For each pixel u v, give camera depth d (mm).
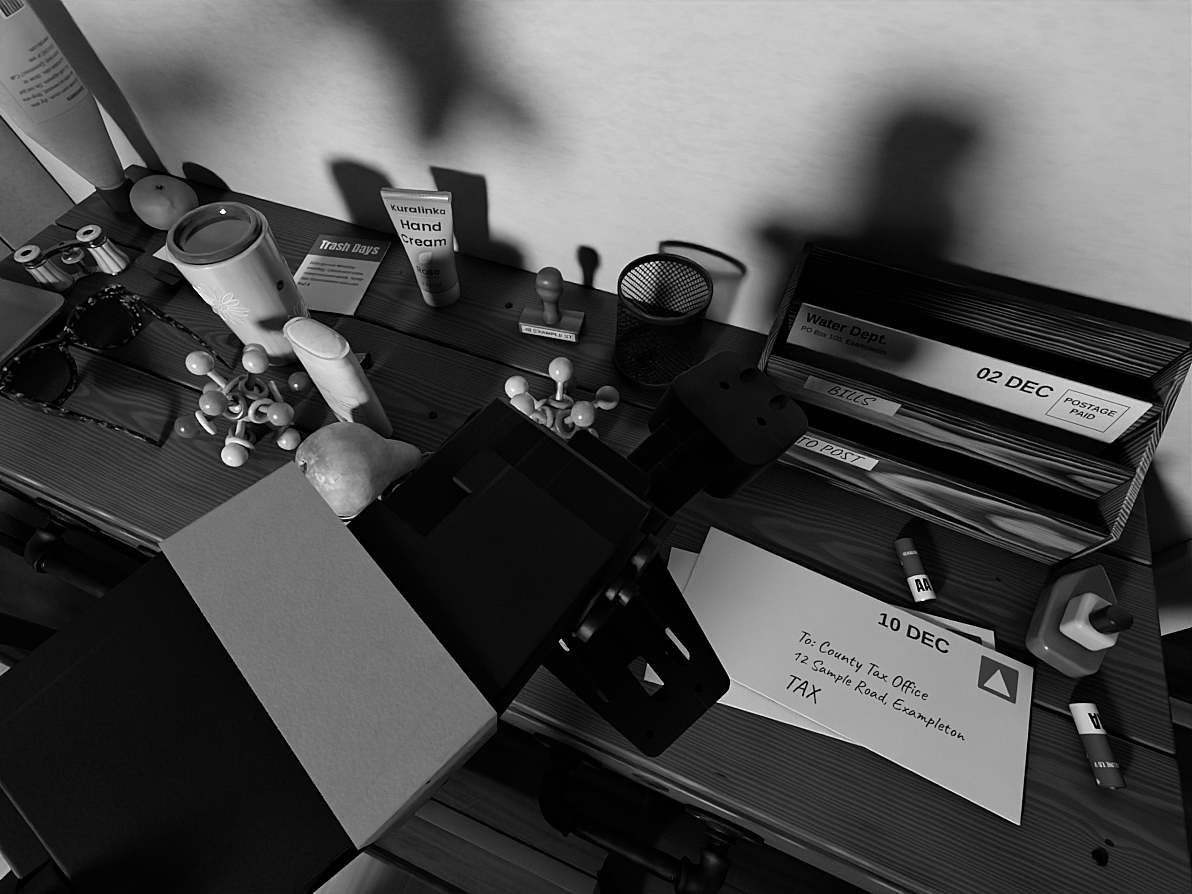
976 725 389
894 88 380
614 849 462
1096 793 371
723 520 480
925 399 462
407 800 89
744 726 397
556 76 461
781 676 409
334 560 107
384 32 488
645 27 408
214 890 82
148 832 84
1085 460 407
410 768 91
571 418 449
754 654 417
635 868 1012
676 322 473
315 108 583
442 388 563
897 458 438
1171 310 422
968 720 391
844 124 408
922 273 439
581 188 536
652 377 558
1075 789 372
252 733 92
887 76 376
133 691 94
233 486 509
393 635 101
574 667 220
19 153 847
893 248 466
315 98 573
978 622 431
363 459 427
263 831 86
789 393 483
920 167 411
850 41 369
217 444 533
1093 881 347
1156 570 617
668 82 431
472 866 1020
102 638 97
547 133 505
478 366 576
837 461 465
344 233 692
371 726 94
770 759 386
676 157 476
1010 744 383
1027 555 453
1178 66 320
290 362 582
